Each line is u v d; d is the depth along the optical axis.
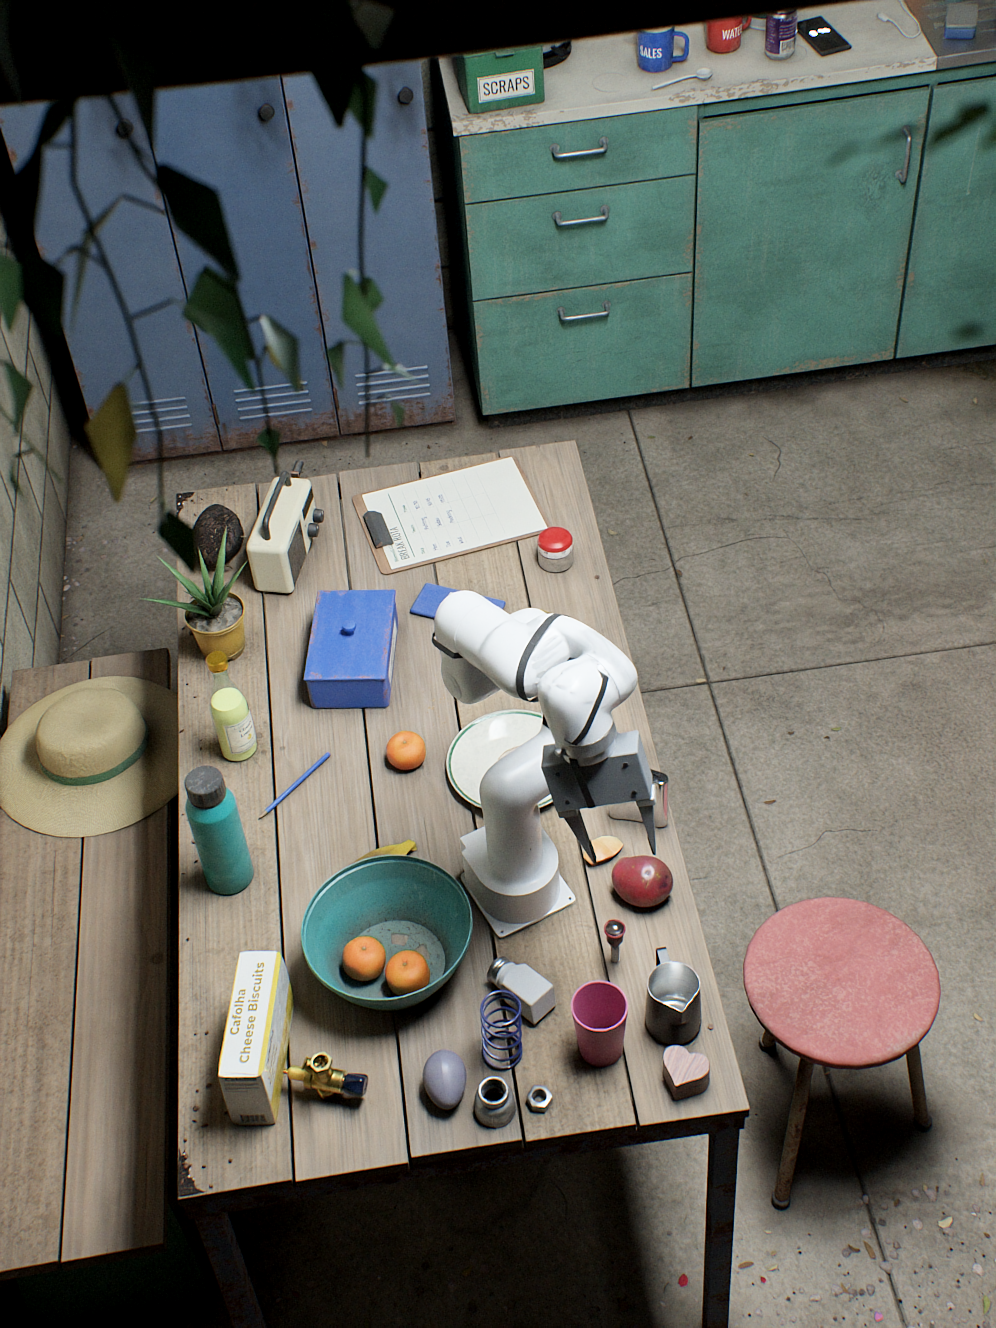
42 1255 2.595
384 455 4.471
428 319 4.272
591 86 3.900
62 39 1.086
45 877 3.060
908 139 3.980
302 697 2.909
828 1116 3.146
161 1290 2.932
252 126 3.856
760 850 3.553
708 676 3.886
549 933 2.560
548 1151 2.374
